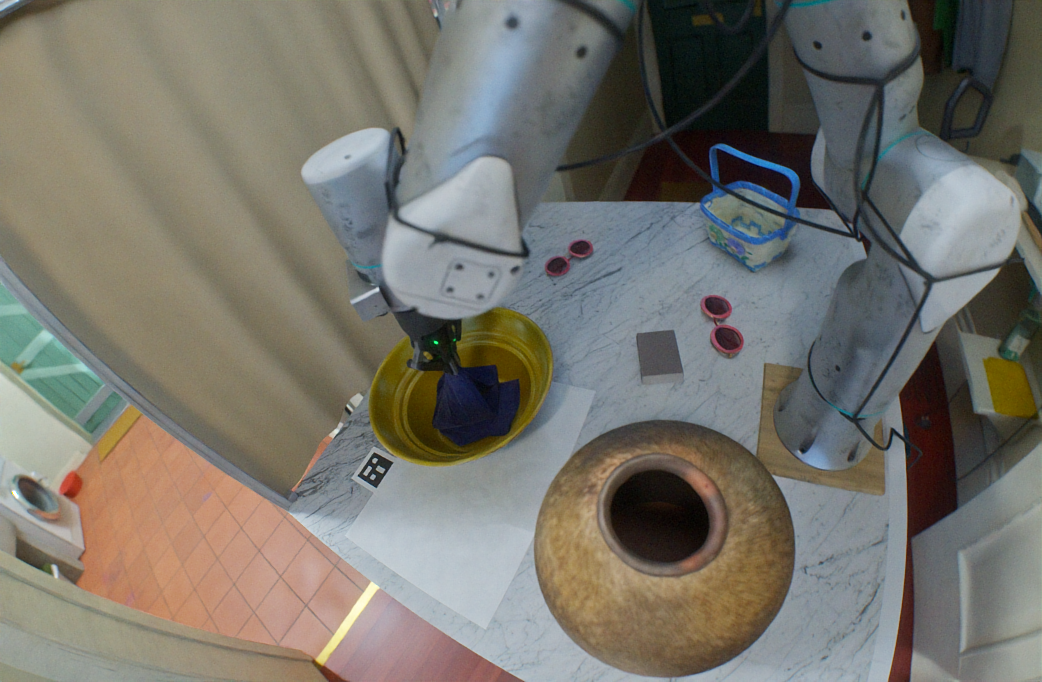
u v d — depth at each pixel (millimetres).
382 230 372
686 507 438
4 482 1544
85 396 2868
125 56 397
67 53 334
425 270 257
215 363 597
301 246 709
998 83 426
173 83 465
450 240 235
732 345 580
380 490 661
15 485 1586
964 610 309
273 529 1542
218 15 482
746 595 216
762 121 2338
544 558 319
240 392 638
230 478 1871
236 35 516
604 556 274
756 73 2126
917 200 177
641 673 237
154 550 1652
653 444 333
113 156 418
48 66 313
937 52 702
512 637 416
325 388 802
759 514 252
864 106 189
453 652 974
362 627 1114
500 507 562
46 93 323
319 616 1184
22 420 2230
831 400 341
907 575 559
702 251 778
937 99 824
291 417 734
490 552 515
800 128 2168
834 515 346
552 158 225
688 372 597
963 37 449
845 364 306
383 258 259
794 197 525
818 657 246
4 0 222
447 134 212
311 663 1045
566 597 282
